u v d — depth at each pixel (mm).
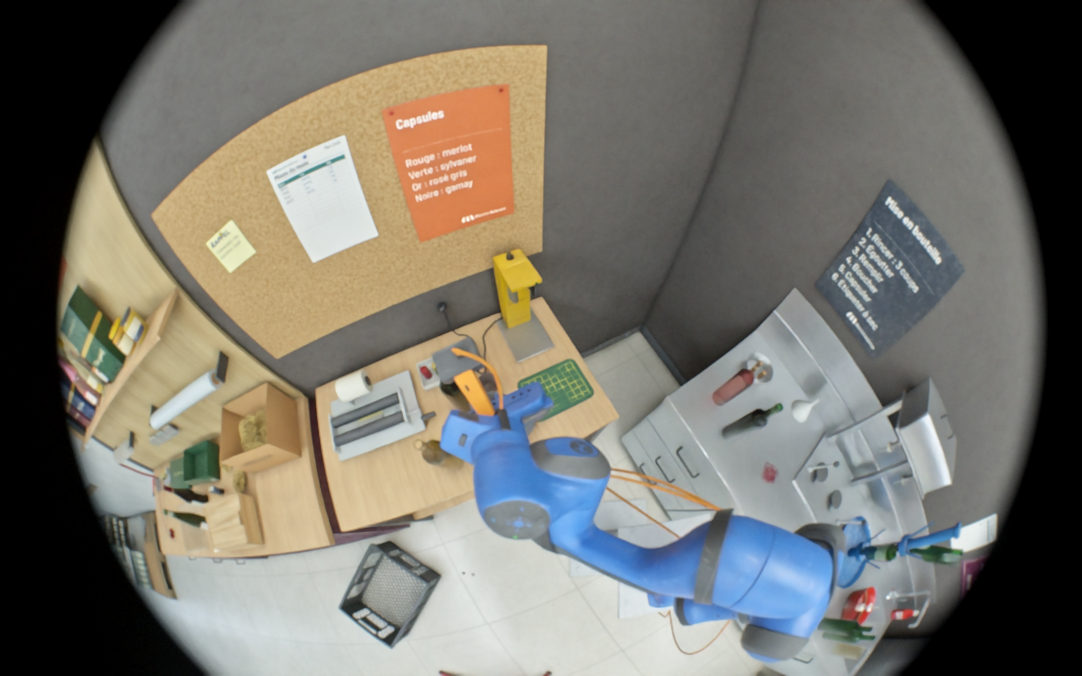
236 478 574
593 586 1185
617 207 1040
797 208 787
